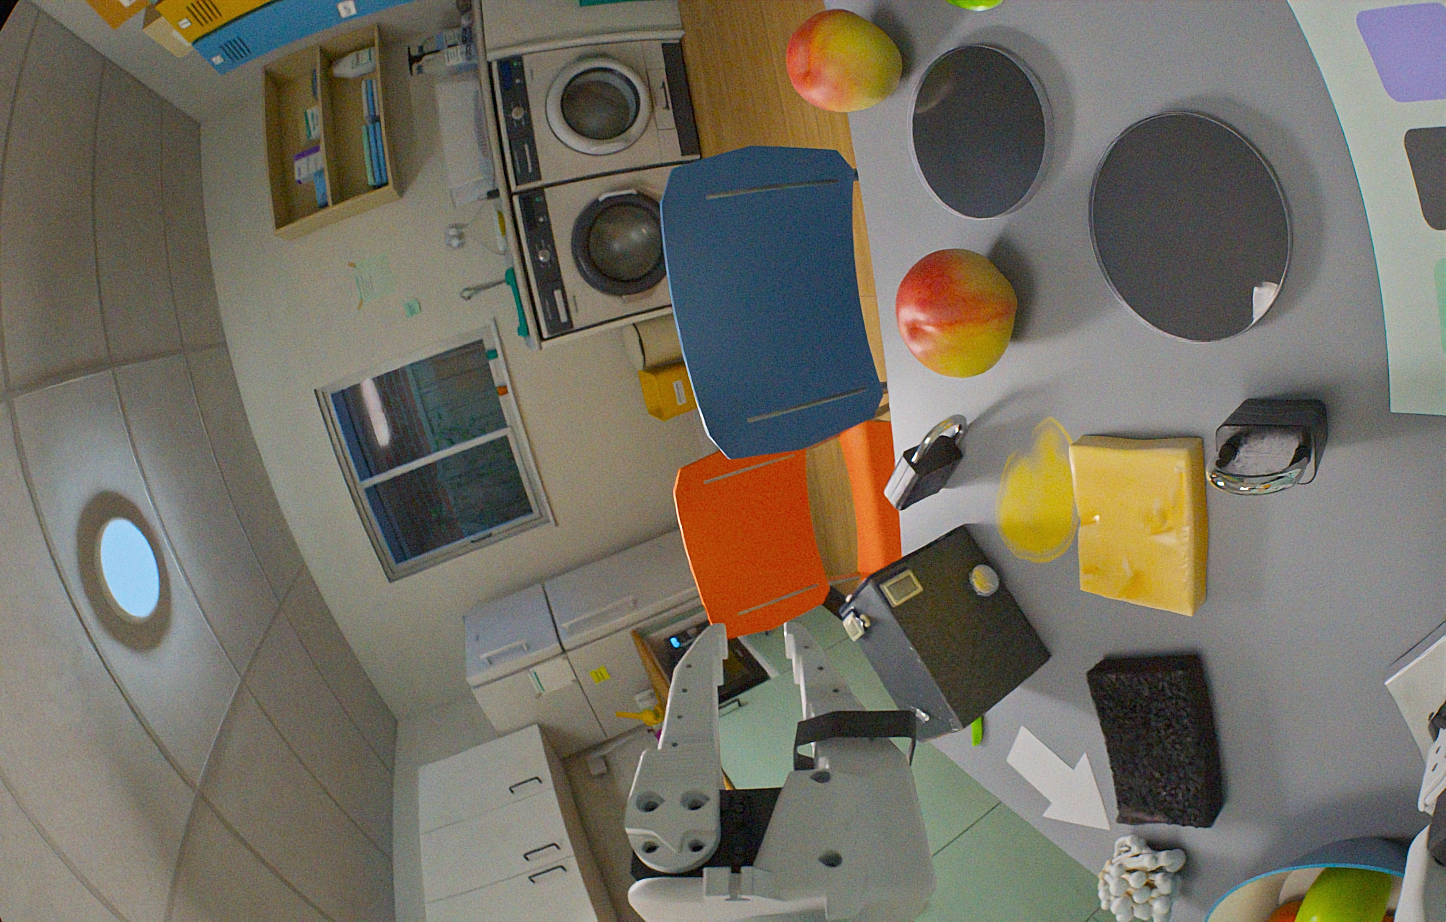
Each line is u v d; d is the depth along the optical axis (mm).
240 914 643
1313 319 162
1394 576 141
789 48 316
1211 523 249
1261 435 174
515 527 2816
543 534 2869
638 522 3131
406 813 2002
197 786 779
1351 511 164
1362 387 146
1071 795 409
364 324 2127
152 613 861
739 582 1118
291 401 2012
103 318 754
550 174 1889
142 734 636
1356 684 163
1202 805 250
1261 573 222
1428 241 87
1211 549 252
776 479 1078
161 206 1062
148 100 753
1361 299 134
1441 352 97
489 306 2425
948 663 386
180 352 1297
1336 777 170
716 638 170
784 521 1120
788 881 87
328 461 2184
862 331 772
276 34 772
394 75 1797
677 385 2681
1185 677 261
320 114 1511
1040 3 214
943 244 370
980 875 1068
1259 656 228
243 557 1585
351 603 2387
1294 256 161
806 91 331
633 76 1867
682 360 3004
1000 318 303
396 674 2595
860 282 1596
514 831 1621
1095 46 202
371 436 4295
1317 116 117
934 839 1203
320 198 1816
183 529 1177
